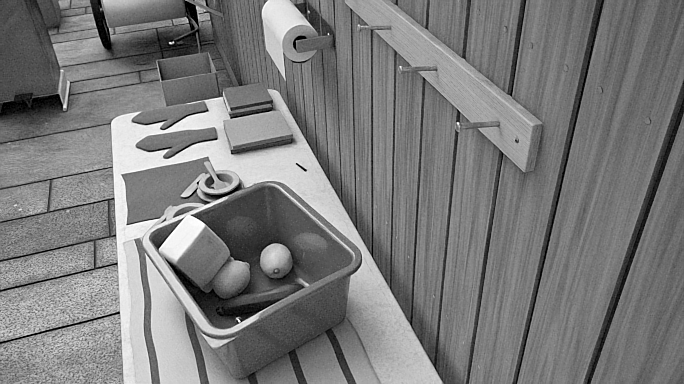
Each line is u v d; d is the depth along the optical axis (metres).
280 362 1.220
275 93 2.194
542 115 0.718
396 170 1.256
